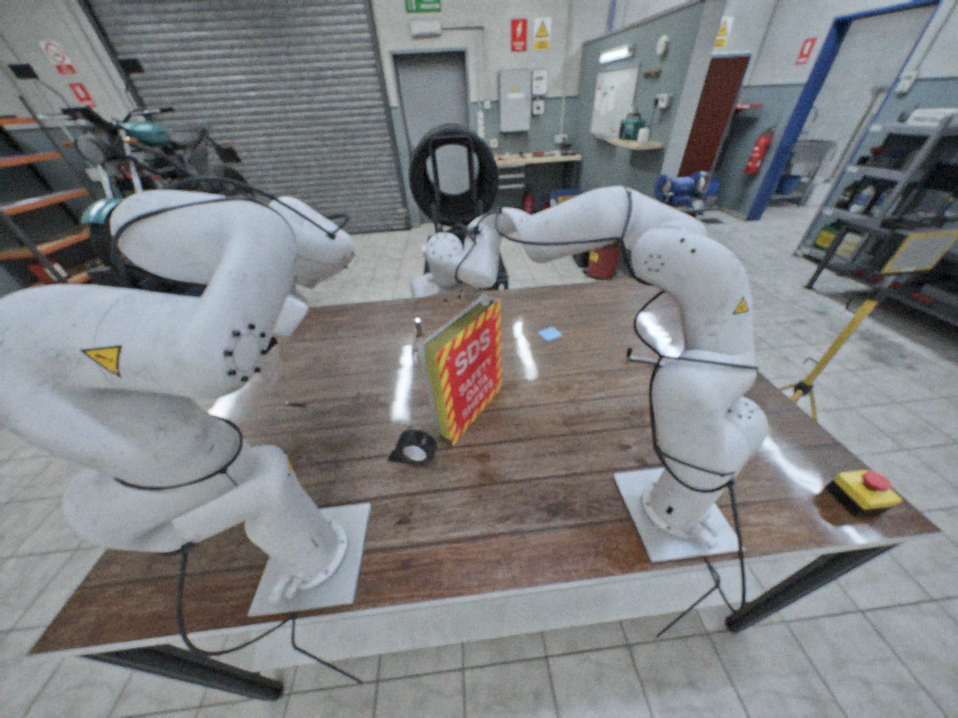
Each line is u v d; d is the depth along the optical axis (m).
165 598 0.615
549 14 3.793
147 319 0.244
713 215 4.929
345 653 1.016
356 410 0.969
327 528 0.619
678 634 1.192
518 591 0.607
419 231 4.980
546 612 1.073
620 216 0.477
